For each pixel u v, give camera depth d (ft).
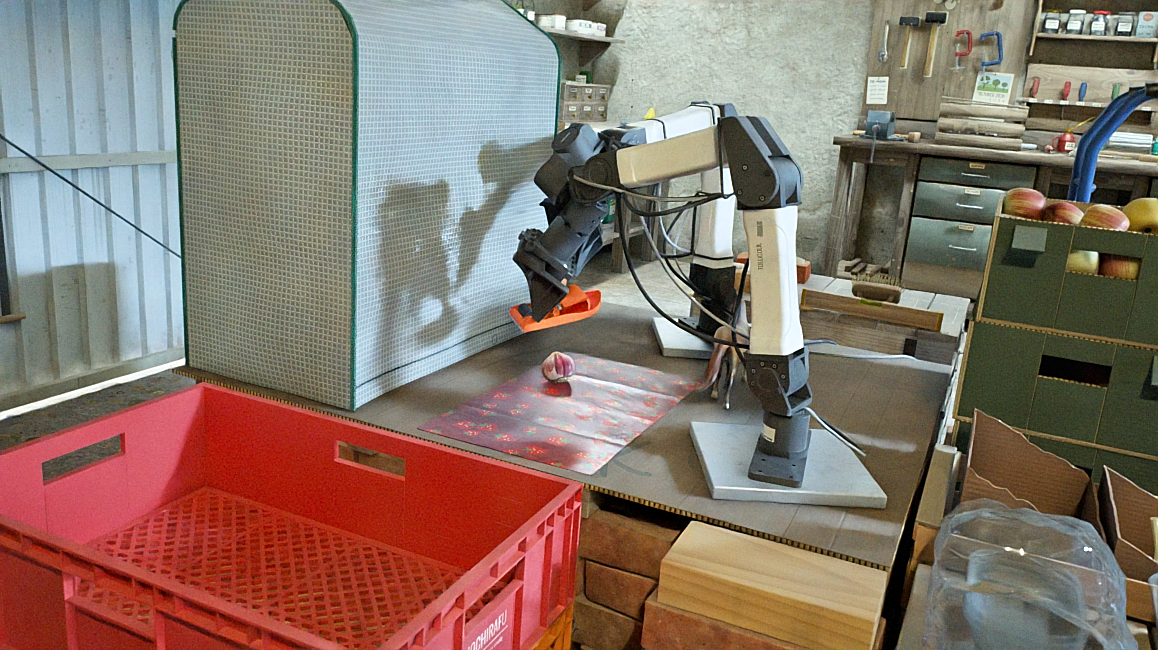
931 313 8.490
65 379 9.196
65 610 2.836
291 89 4.217
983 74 15.321
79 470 3.675
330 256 4.312
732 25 17.234
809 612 3.097
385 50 4.225
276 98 4.256
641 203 18.749
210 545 3.803
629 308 6.863
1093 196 15.198
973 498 3.630
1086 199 6.053
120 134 9.434
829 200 17.088
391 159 4.412
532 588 3.273
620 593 3.956
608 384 5.111
